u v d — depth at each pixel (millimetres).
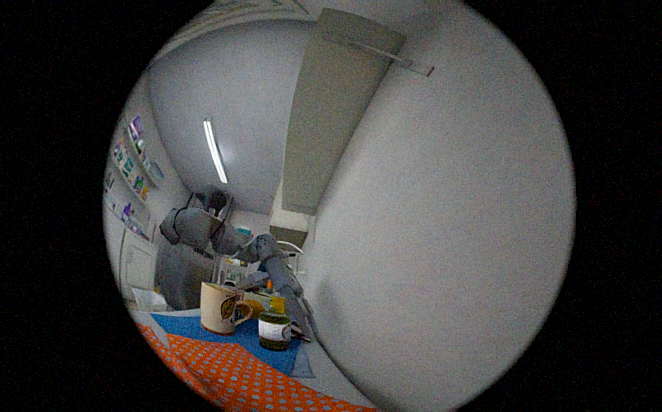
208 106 927
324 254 512
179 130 1009
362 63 257
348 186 403
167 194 1477
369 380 105
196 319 141
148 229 909
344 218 384
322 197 781
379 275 190
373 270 207
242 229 2453
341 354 208
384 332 137
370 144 310
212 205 423
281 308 393
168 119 768
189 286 214
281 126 1341
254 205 2725
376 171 263
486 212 73
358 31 175
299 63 800
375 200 249
